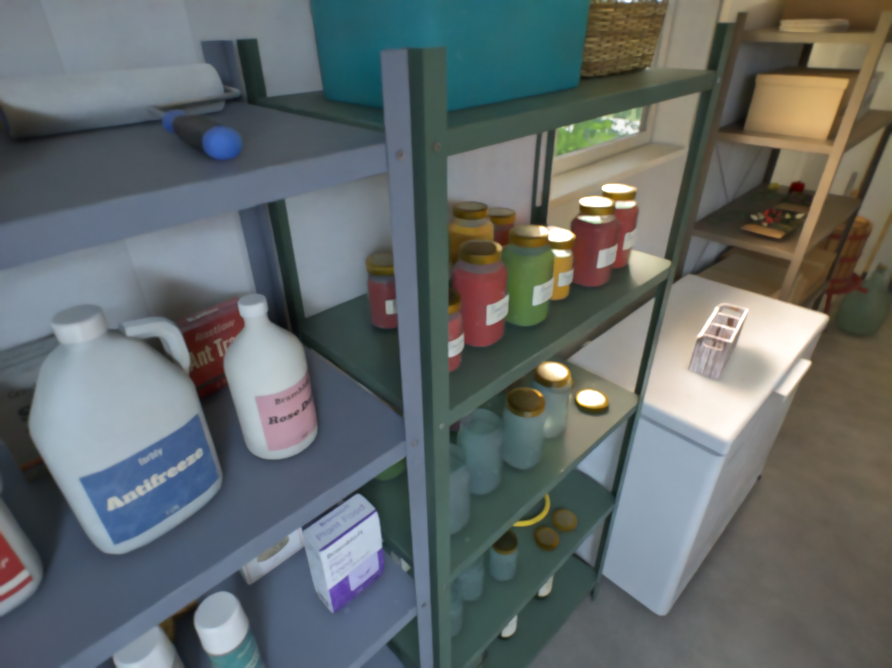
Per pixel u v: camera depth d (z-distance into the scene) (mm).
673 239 1196
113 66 671
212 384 820
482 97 694
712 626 1798
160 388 542
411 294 624
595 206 1031
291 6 797
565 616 1717
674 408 1469
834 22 1706
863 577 1940
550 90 786
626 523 1736
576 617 1834
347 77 716
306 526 1085
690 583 1933
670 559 1654
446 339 705
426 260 627
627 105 810
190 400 574
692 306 1961
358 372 877
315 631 901
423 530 851
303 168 468
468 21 629
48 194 389
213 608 734
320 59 745
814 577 1944
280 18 792
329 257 1018
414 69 525
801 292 2483
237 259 886
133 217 387
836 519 2159
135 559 577
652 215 1992
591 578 1829
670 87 884
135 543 574
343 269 1053
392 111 509
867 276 3952
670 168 1949
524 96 752
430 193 585
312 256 990
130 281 781
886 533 2098
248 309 613
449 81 644
